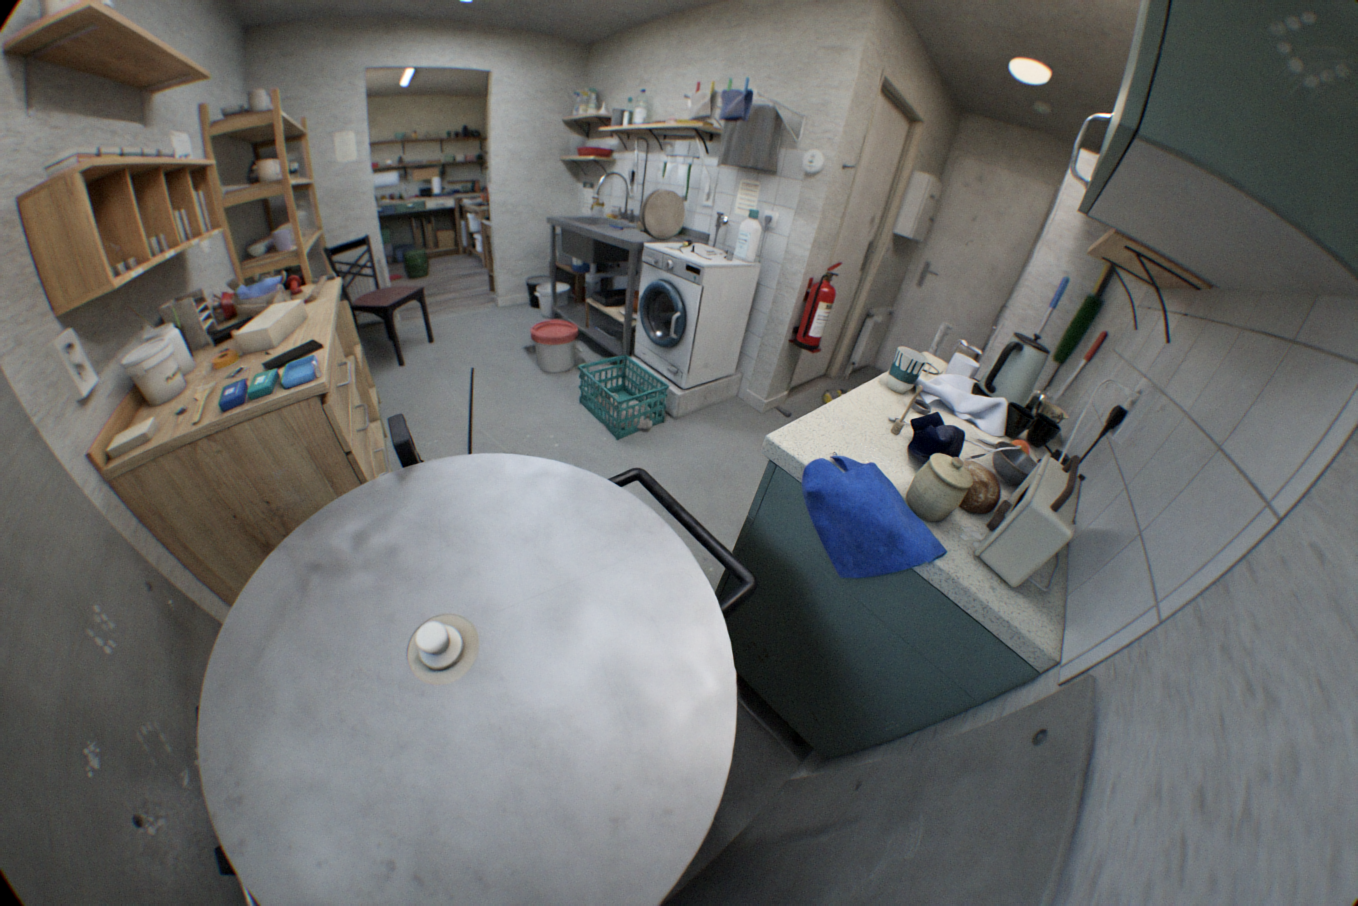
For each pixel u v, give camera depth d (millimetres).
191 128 515
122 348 353
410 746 236
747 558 754
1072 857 120
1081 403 826
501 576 392
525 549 426
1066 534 336
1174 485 275
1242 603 117
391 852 164
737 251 1850
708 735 299
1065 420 908
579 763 263
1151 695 164
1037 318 1391
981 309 2476
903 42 1177
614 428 2007
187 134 500
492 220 2717
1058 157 1597
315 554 346
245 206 1128
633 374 2184
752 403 2404
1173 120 109
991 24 841
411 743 238
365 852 156
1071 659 303
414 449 508
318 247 1869
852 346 2879
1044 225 1881
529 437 1847
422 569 374
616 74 2138
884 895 218
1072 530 337
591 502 502
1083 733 190
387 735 236
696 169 2024
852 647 605
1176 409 329
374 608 323
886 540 483
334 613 303
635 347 2284
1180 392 330
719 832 734
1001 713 364
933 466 466
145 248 323
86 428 239
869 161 1729
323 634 283
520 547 427
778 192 1715
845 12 1034
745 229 1754
